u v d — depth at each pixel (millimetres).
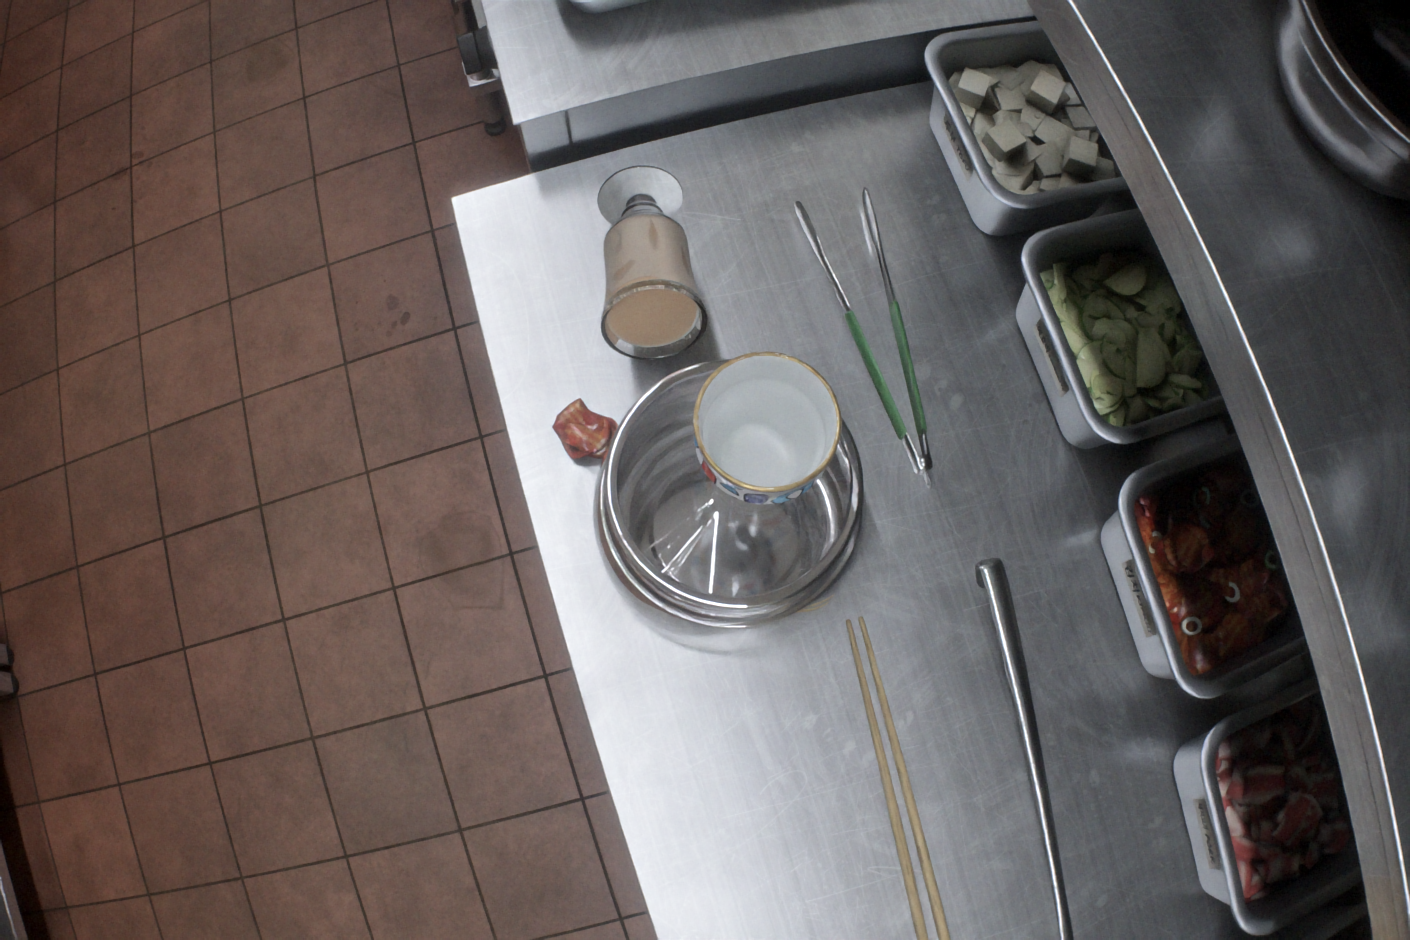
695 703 765
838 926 725
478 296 839
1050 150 811
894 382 824
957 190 866
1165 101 414
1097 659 772
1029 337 809
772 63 825
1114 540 750
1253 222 400
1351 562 365
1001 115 818
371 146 1827
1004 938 721
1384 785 344
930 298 841
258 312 1747
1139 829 740
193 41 1903
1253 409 394
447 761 1571
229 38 1901
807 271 846
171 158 1830
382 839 1539
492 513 1664
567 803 1558
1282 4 379
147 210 1802
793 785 751
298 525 1657
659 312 747
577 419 802
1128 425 756
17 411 1704
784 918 727
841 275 845
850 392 821
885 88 909
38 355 1731
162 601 1623
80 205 1809
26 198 1818
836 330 834
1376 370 385
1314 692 668
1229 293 392
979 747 757
